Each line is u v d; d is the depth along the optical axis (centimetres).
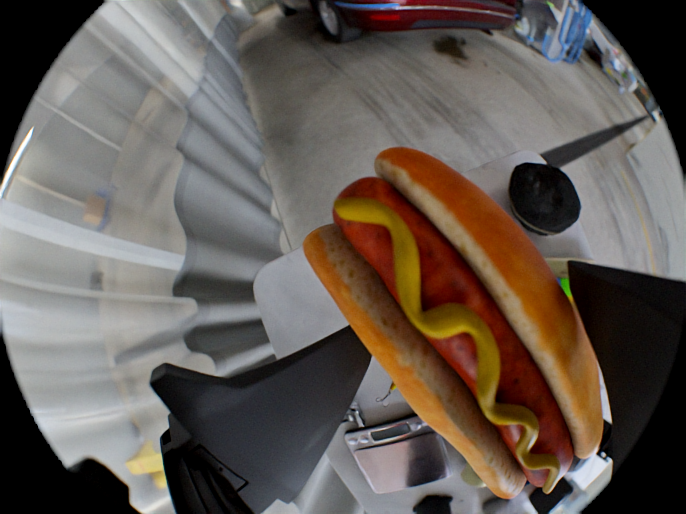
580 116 78.5
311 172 117.3
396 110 114.0
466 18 69.4
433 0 57.9
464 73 109.9
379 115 115.7
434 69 115.8
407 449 19.2
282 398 5.0
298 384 5.5
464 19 71.0
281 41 175.3
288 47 164.9
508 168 24.3
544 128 88.7
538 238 21.8
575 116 80.4
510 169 24.2
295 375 5.5
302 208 114.0
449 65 114.1
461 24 78.6
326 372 6.2
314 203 113.0
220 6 155.2
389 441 20.4
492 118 99.2
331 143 118.5
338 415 6.0
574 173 79.2
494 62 106.5
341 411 6.1
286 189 118.8
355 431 21.7
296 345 26.6
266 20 233.3
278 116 134.7
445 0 55.8
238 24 220.8
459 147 101.0
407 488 17.3
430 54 120.3
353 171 111.6
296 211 114.5
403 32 134.5
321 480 40.5
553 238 21.1
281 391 5.1
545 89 91.0
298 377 5.6
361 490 19.8
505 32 112.0
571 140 81.2
